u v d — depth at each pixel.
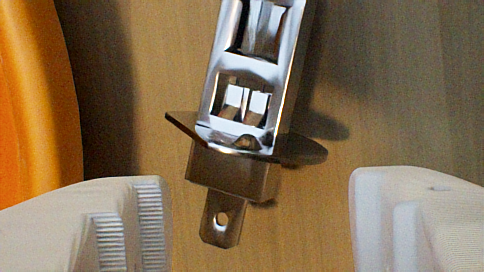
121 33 0.187
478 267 0.074
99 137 0.195
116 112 0.192
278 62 0.164
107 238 0.091
